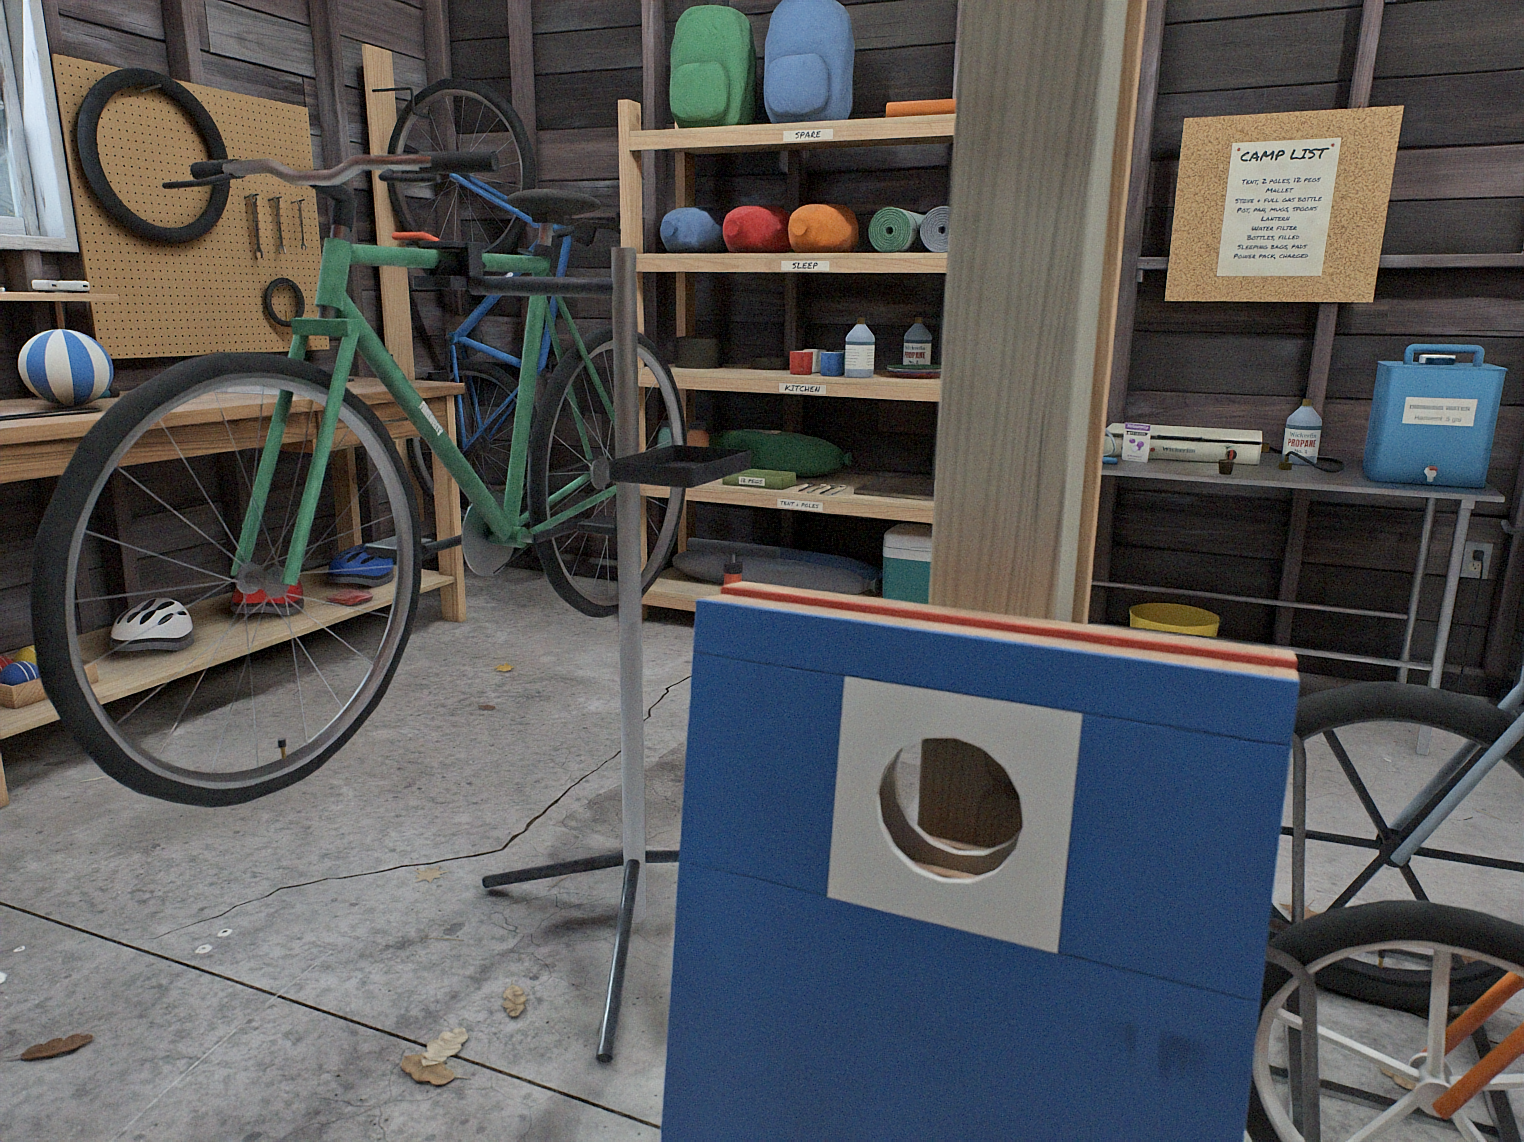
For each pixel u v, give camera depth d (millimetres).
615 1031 1811
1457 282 3387
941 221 3390
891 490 3762
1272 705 978
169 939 2121
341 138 4132
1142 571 3950
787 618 1158
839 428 4298
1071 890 1061
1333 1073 1800
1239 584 3829
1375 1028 1912
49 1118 1672
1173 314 3723
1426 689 1836
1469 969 1906
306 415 3357
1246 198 3461
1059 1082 1080
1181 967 1026
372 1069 1774
